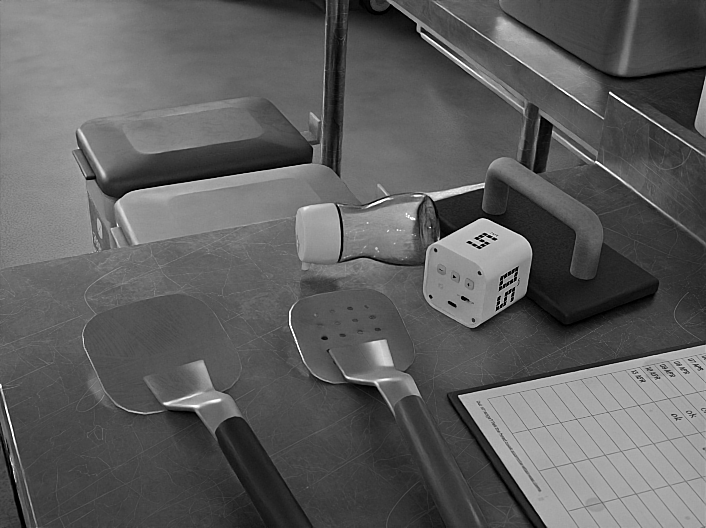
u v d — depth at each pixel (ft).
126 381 2.455
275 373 2.550
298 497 2.206
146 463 2.269
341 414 2.435
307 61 11.858
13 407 2.400
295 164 5.601
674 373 2.594
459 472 2.143
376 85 11.375
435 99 11.135
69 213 8.804
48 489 2.190
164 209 4.955
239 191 5.129
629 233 3.196
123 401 2.411
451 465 2.148
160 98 10.833
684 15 3.967
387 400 2.320
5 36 12.089
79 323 2.682
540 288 2.834
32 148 9.765
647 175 3.345
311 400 2.472
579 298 2.802
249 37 12.402
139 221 4.887
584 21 4.088
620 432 2.400
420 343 2.679
